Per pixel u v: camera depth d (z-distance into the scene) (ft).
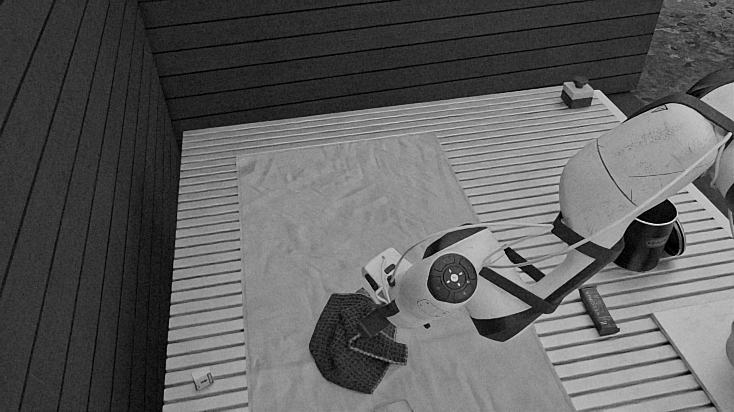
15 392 2.503
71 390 3.129
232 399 3.540
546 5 9.296
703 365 3.615
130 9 7.095
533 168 5.206
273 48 8.662
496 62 9.734
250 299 4.126
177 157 8.991
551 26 9.556
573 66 10.157
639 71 10.572
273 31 8.502
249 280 4.261
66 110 3.893
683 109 2.265
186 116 9.008
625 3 9.619
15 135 2.982
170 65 8.452
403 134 5.654
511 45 9.599
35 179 3.144
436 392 3.546
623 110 10.367
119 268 4.522
